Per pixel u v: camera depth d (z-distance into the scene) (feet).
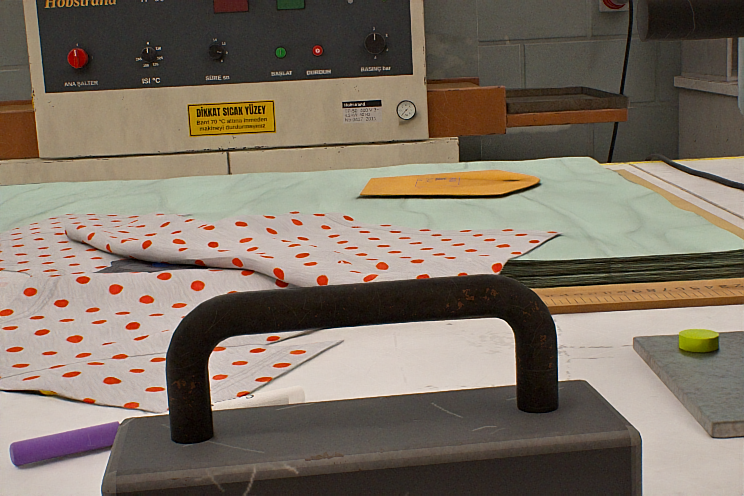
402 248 2.900
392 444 1.367
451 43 10.894
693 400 1.787
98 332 2.421
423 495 1.357
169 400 1.406
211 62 8.446
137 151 8.565
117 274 2.695
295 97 8.504
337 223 3.198
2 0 10.783
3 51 10.866
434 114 8.655
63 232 3.387
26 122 8.628
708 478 1.547
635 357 2.117
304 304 1.392
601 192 3.742
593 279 2.702
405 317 1.412
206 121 8.527
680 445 1.671
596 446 1.373
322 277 2.555
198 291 2.637
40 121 8.514
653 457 1.631
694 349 2.039
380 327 2.425
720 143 9.748
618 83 10.994
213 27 8.399
